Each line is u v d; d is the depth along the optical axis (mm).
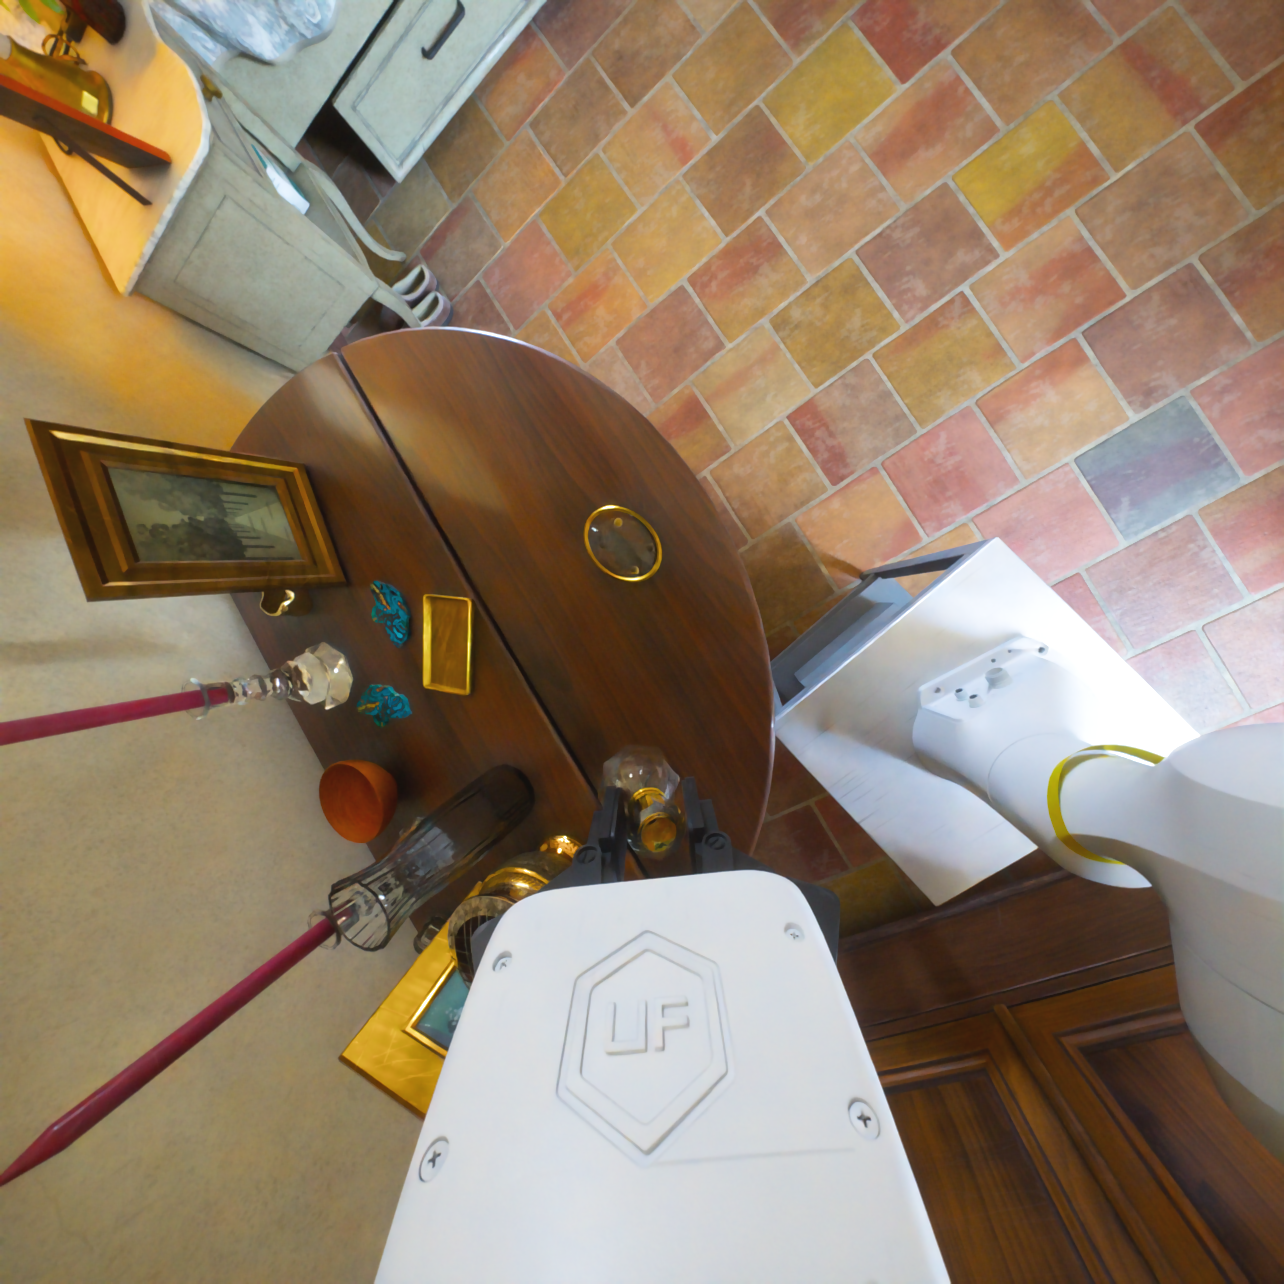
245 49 779
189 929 401
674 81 968
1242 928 166
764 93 920
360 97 979
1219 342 760
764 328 984
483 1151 63
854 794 534
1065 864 288
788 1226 52
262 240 731
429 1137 67
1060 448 854
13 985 303
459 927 341
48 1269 257
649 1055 75
